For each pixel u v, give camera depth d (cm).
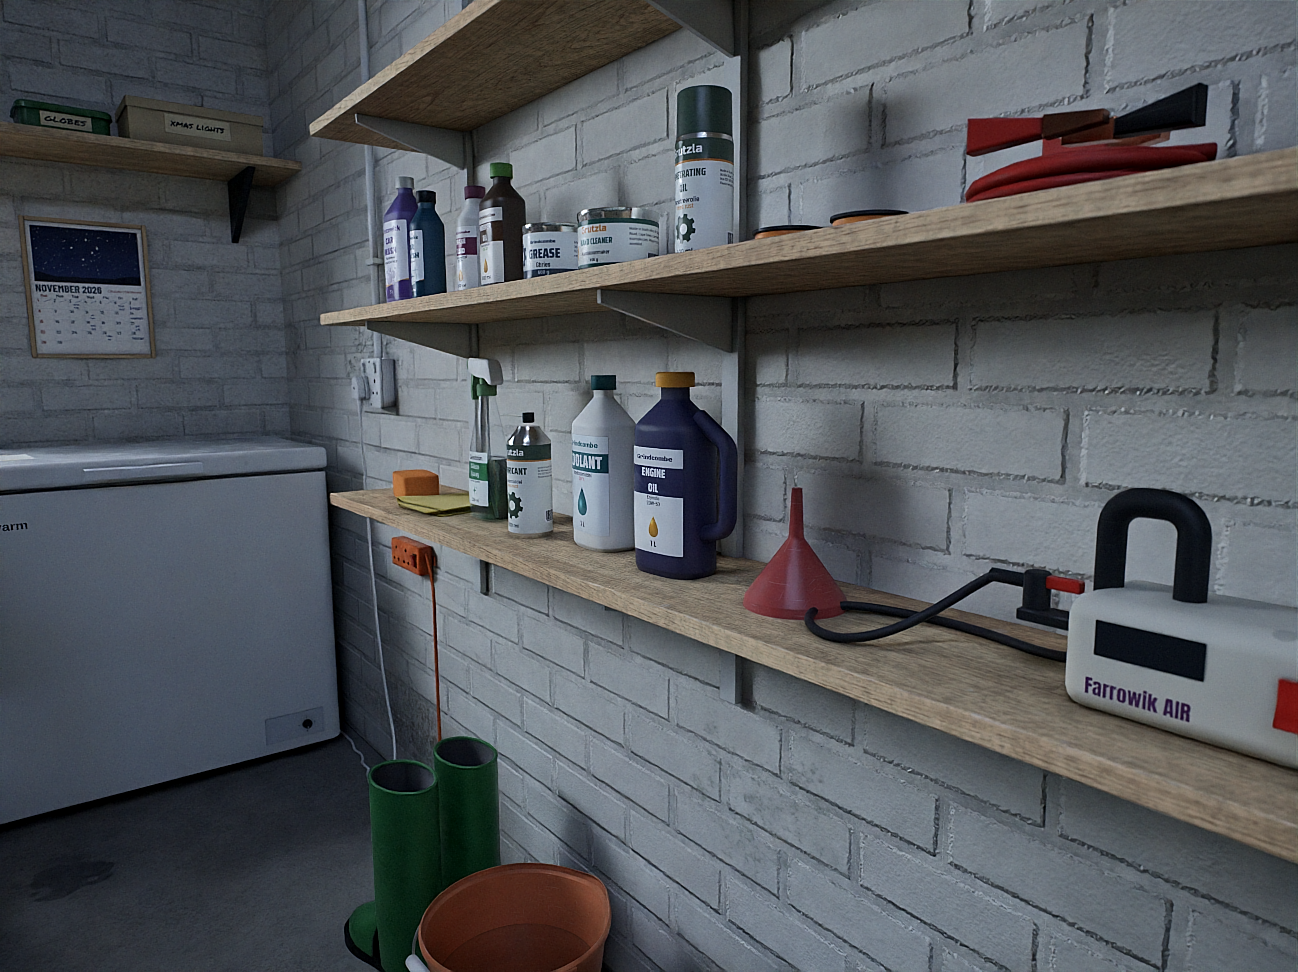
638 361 129.5
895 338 92.9
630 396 131.8
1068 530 79.8
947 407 88.7
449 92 141.0
